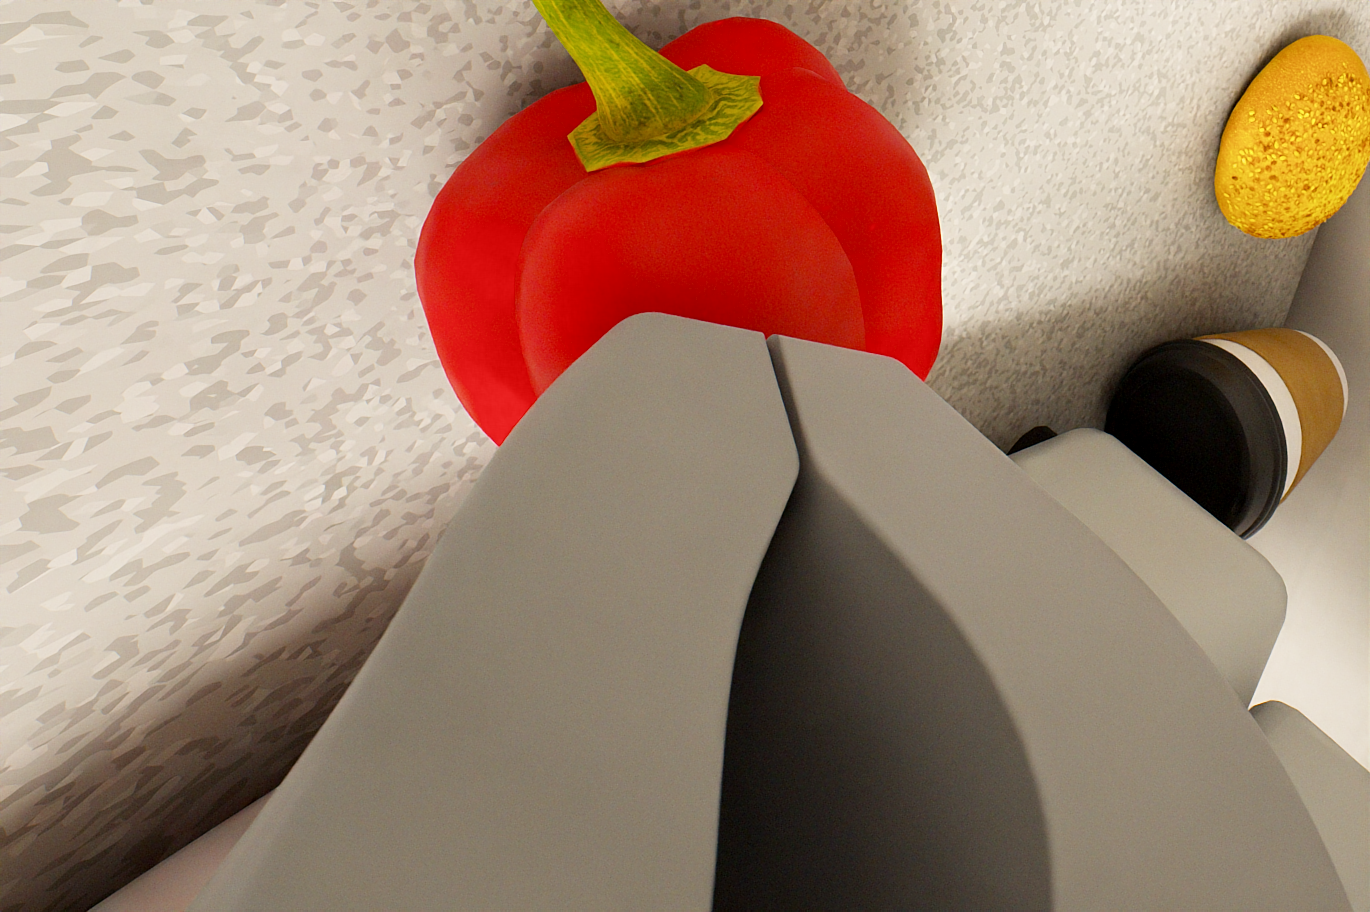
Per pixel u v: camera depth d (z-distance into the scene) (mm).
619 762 60
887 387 113
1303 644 469
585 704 62
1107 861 68
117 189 148
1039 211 305
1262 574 299
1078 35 290
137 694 178
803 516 94
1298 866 75
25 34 138
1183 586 282
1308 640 467
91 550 165
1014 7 267
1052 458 318
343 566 189
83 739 177
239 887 57
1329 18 401
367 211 169
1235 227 403
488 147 162
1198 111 353
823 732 88
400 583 197
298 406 173
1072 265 328
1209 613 277
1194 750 80
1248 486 334
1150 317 377
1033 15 273
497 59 176
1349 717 454
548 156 159
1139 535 297
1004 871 71
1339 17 407
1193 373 349
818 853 86
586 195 139
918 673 83
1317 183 359
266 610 184
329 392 175
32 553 162
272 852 56
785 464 91
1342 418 426
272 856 56
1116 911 66
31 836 180
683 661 67
